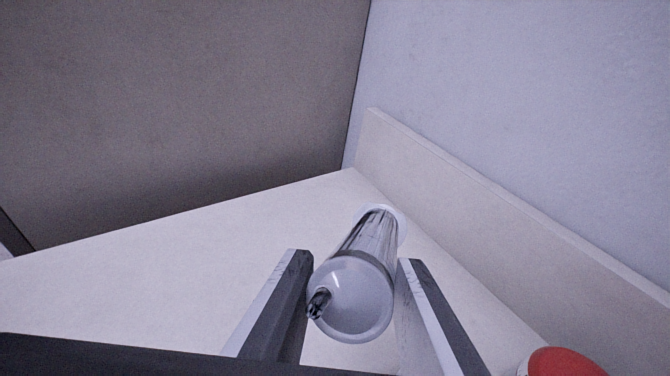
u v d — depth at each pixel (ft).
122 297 0.839
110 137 0.993
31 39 0.761
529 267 0.878
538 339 0.899
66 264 0.897
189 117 1.095
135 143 1.047
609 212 0.738
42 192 0.981
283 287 0.231
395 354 0.811
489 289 1.017
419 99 1.140
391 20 1.155
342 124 1.542
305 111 1.364
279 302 0.209
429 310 0.209
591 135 0.728
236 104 1.163
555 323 0.856
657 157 0.643
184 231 1.054
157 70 0.951
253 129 1.272
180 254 0.976
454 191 1.033
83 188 1.042
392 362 0.793
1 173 0.892
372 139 1.336
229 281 0.921
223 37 0.998
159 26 0.887
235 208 1.178
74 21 0.783
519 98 0.843
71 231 1.109
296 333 0.230
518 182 0.907
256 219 1.145
